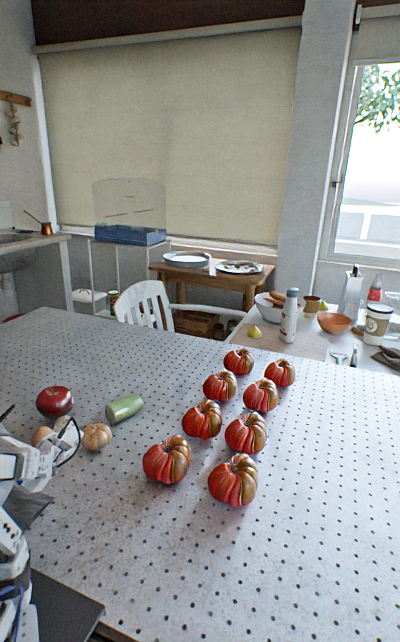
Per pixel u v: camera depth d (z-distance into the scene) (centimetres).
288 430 78.5
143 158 251.4
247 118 217.3
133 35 223.4
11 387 90.3
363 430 79.2
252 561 51.6
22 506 58.0
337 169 213.2
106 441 70.2
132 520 57.1
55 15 245.7
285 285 223.7
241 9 203.2
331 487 64.4
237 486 57.9
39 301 271.0
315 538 55.2
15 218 266.6
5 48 238.0
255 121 216.2
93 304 264.1
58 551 52.1
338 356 127.4
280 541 54.6
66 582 48.2
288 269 219.6
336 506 60.7
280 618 45.1
